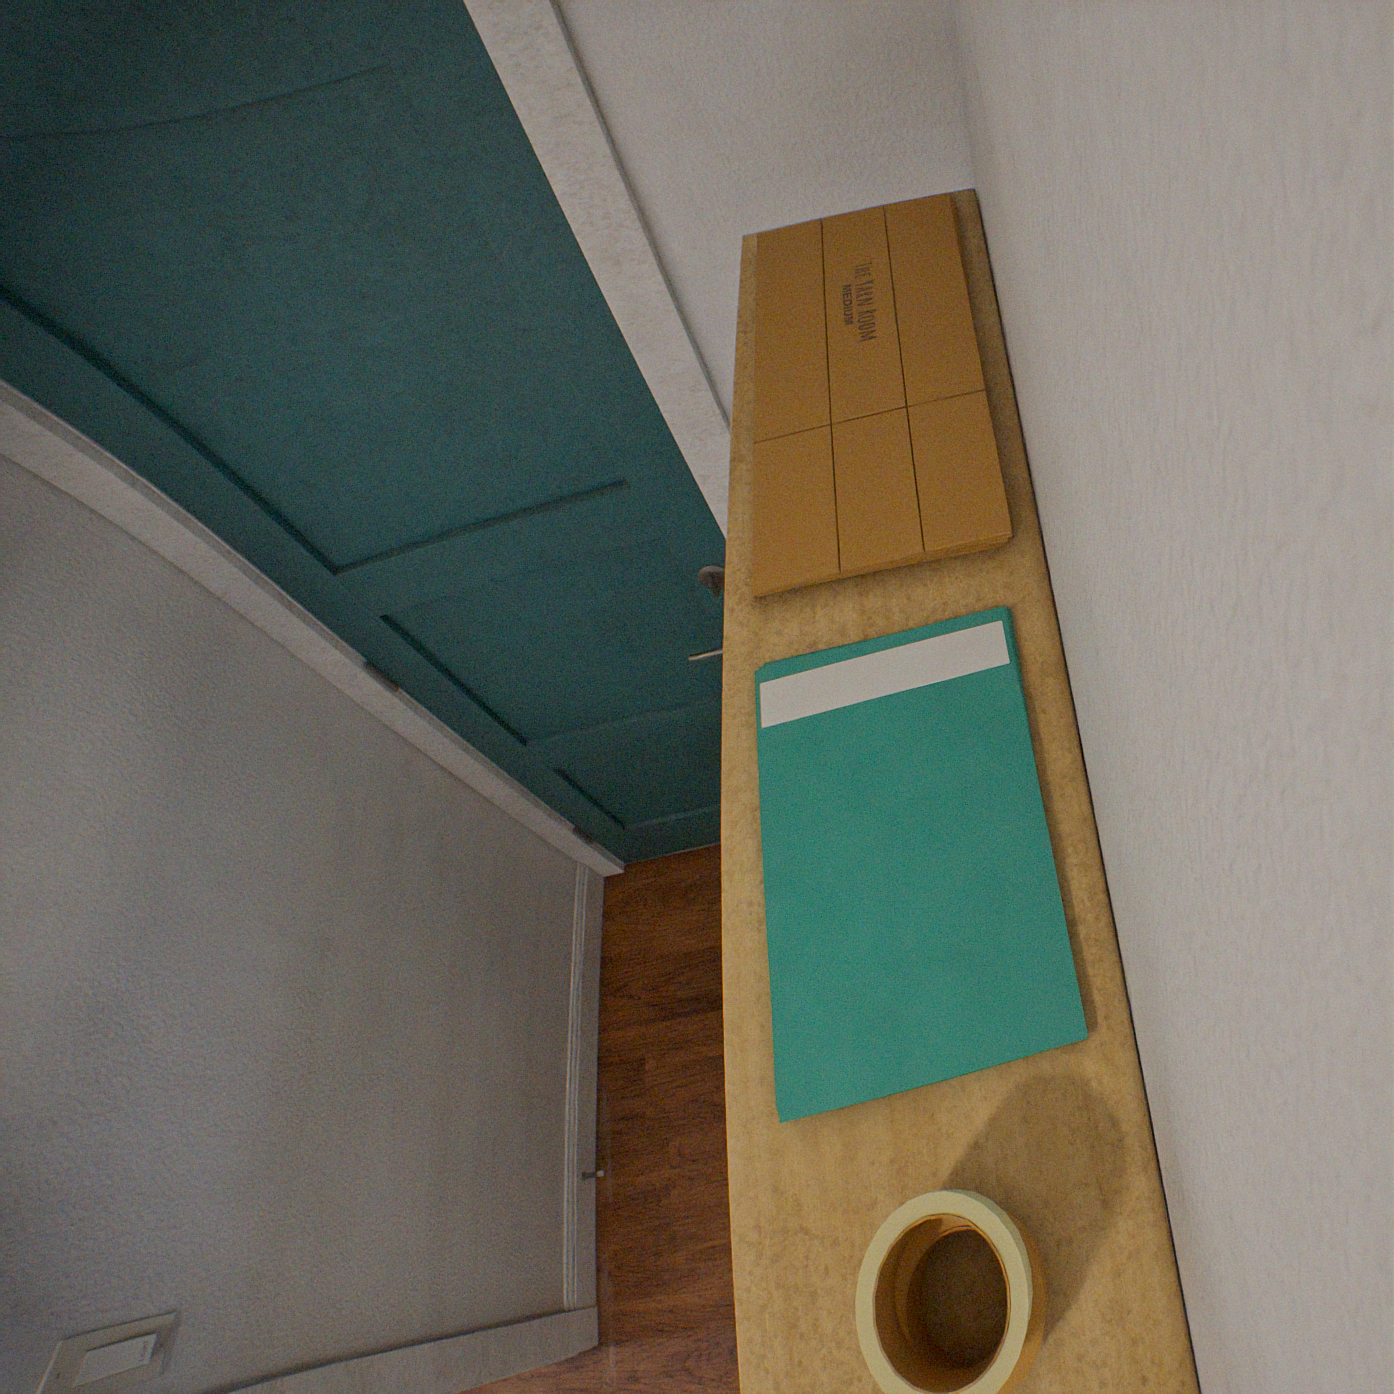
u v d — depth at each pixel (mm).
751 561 663
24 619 837
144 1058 900
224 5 598
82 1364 790
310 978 1203
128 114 639
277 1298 1022
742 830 569
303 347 877
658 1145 2030
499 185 800
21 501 849
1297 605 142
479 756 1692
